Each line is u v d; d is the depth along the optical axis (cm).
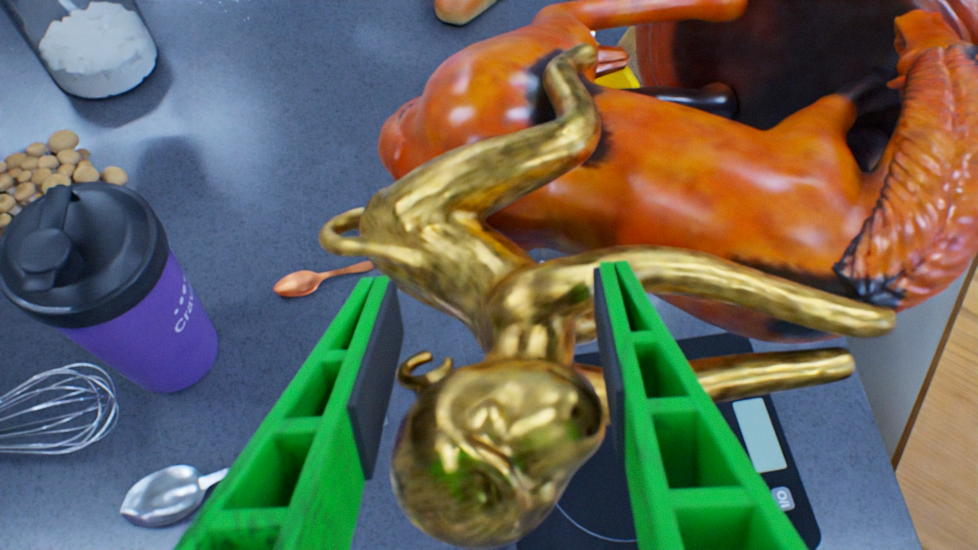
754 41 21.1
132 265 42.7
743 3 20.4
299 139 69.2
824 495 54.6
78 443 53.8
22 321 59.0
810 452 56.2
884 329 12.0
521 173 12.6
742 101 22.1
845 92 17.8
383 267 13.4
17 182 60.8
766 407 55.6
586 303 11.1
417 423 9.3
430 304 14.0
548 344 10.7
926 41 16.1
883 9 18.7
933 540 66.3
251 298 60.8
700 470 7.6
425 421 9.2
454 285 12.3
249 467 7.2
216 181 66.5
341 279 62.0
